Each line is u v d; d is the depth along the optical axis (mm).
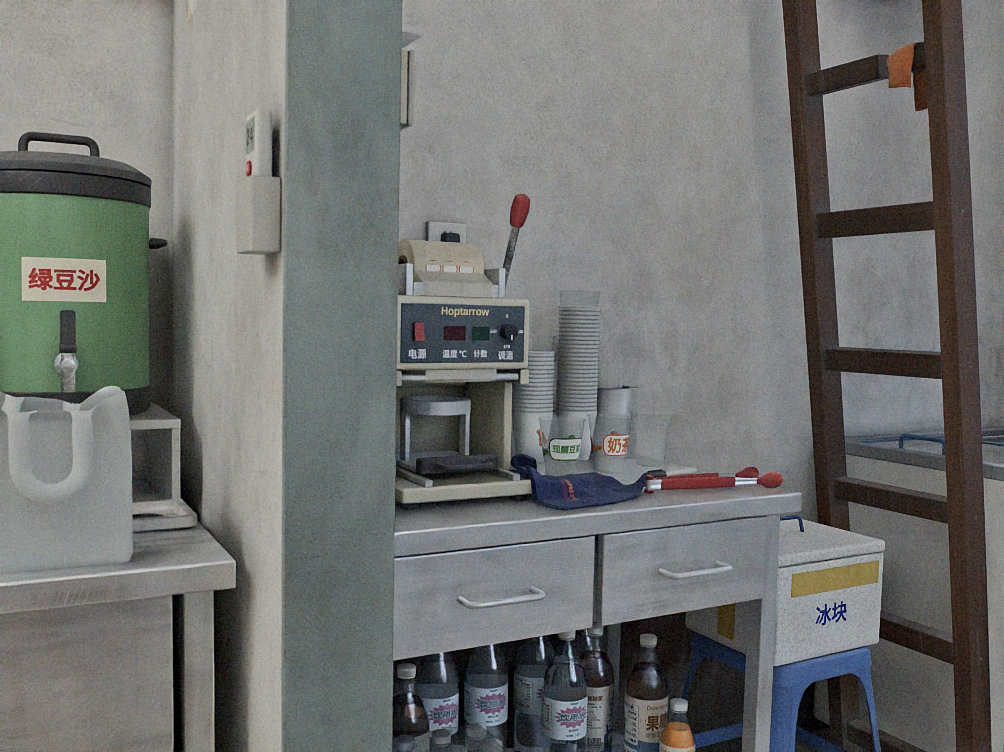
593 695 1874
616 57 2057
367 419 1038
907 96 2512
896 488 1963
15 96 1508
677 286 2179
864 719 2294
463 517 1375
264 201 997
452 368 1470
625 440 1796
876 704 2262
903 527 2191
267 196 998
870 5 2424
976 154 2666
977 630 1831
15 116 1510
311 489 1012
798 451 2401
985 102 2672
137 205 1390
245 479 1171
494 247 1945
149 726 1096
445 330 1455
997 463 2020
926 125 2556
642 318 2137
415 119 1843
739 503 1566
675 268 2173
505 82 1931
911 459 2170
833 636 1814
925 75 1769
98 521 1067
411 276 1457
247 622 1173
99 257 1330
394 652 1295
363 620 1051
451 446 1705
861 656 1847
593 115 2039
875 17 2435
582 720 1804
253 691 1151
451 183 1889
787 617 1750
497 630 1372
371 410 1039
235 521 1224
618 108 2069
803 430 2405
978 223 2690
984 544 1822
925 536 2138
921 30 2523
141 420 1353
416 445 1671
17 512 1022
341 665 1042
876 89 2453
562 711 1789
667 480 1600
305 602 1017
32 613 1028
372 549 1051
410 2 1821
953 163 1703
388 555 1060
